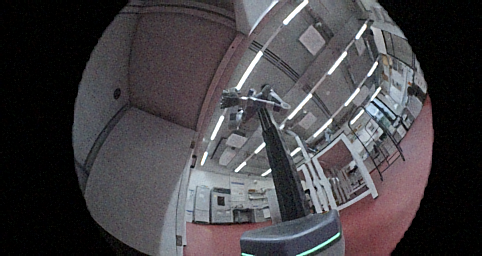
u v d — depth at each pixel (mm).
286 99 3127
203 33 277
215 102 551
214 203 3484
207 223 2892
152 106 460
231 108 870
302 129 5126
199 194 3550
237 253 446
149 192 234
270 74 3033
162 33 194
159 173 316
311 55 2513
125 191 144
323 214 321
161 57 286
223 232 1452
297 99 3815
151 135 382
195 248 422
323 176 1006
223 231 1580
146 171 274
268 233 291
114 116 219
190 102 519
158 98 440
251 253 204
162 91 420
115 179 124
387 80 1505
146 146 333
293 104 3974
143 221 135
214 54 365
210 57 372
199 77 431
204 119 620
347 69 2532
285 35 2071
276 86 3366
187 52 322
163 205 245
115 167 148
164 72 351
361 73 2669
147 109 460
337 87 3406
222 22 237
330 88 3460
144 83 338
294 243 171
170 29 199
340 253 89
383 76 1667
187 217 2769
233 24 252
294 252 148
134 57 192
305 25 1726
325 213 321
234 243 729
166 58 303
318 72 2970
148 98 413
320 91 3575
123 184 151
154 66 302
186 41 280
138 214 137
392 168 507
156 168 318
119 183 135
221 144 5173
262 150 5968
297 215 425
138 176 232
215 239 850
